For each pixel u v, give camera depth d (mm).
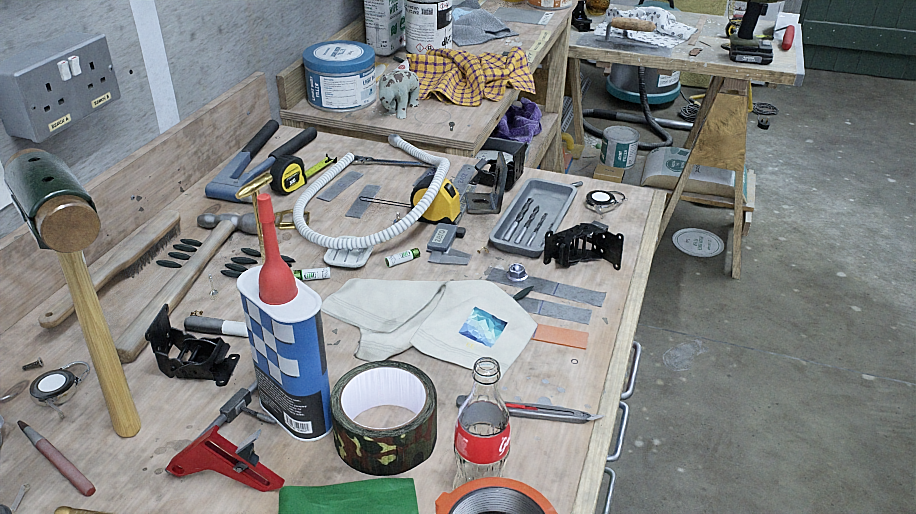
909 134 3473
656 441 1970
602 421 826
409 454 755
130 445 792
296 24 1478
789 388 2135
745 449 1953
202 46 1218
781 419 2039
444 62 1620
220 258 1067
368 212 1172
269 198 676
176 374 864
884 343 2296
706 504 1813
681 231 2779
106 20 1017
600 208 1172
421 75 1620
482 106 1502
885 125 3548
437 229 1110
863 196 3012
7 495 740
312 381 755
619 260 1045
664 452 1940
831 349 2271
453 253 1078
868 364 2220
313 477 760
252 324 757
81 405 837
